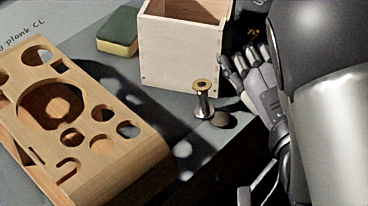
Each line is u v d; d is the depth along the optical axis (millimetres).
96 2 900
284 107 318
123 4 896
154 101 724
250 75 568
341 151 203
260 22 843
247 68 581
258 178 557
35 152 552
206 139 676
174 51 684
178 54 687
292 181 455
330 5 205
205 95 678
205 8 762
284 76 231
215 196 1064
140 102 722
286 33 221
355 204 197
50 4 897
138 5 893
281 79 235
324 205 212
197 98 688
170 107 716
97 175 529
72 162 540
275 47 230
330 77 207
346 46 202
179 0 763
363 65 200
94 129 574
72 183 521
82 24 853
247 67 584
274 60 241
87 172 531
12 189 611
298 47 216
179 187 620
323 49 207
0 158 645
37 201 600
